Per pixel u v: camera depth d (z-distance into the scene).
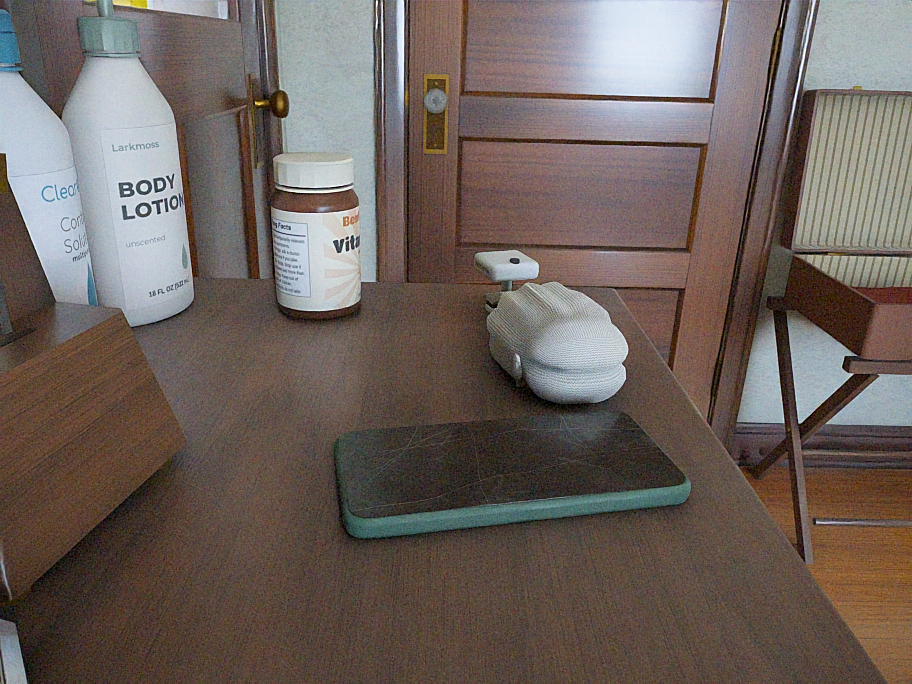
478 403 0.393
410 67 1.621
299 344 0.463
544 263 1.793
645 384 0.421
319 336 0.476
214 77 1.152
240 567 0.264
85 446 0.270
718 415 1.937
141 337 0.466
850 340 1.429
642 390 0.414
